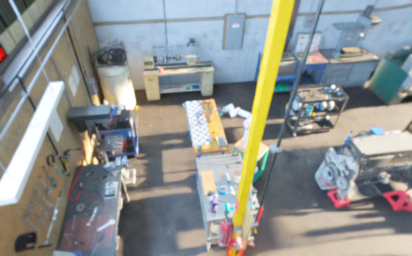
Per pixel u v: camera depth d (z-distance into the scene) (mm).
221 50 6416
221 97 6581
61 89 2366
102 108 3684
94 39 5566
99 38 5771
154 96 6350
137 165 4945
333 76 6512
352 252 3820
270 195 4502
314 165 5001
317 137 5562
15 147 2361
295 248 3846
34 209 2534
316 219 4187
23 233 2261
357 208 4339
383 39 6954
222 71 6812
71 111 3627
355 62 6306
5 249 2133
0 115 2201
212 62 6593
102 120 3694
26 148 1808
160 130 5658
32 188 2516
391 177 4210
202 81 6322
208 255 3761
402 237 4027
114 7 5405
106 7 5381
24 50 2961
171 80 6748
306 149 5303
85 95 4577
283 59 6147
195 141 4231
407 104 6449
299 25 6313
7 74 2585
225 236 2987
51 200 2895
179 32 5960
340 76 6552
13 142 2338
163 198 4431
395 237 4017
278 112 6163
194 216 4198
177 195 4476
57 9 3941
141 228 4044
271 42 1499
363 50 6629
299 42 6261
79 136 4078
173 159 5060
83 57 4666
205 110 4810
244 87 6921
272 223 4130
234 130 5687
